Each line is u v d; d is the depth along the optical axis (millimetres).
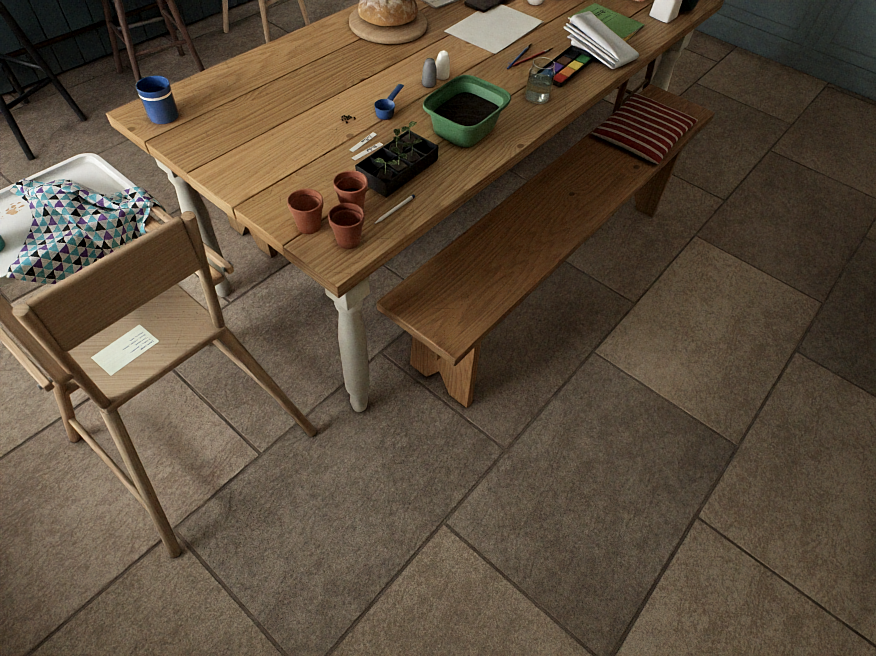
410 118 1637
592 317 2217
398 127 1609
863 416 2021
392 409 1933
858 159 2924
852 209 2687
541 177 1988
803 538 1752
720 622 1598
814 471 1886
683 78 3297
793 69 3425
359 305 1485
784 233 2563
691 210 2620
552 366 2072
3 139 2643
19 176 2503
